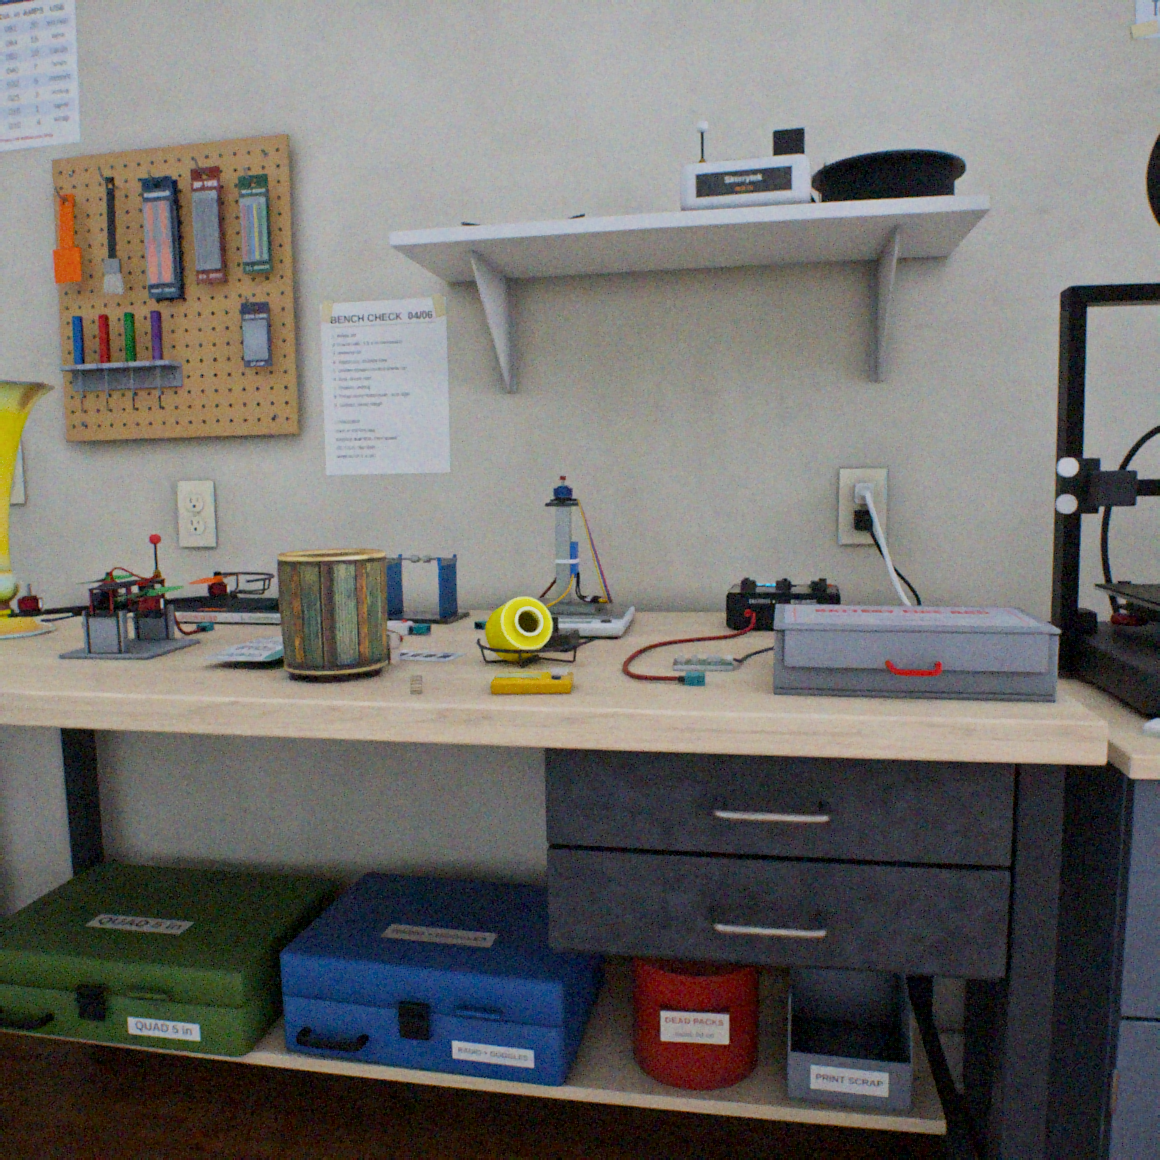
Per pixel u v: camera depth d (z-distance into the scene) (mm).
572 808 901
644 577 1500
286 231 1527
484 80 1466
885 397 1405
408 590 1574
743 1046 1217
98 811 1687
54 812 1750
